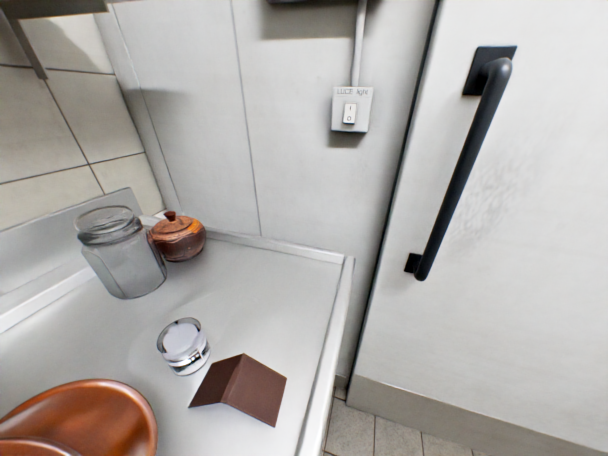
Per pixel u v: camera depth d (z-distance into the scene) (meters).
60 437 0.163
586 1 0.267
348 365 0.972
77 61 0.501
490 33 0.302
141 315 0.407
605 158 0.335
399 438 0.934
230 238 0.604
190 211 0.750
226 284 0.479
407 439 0.932
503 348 0.583
